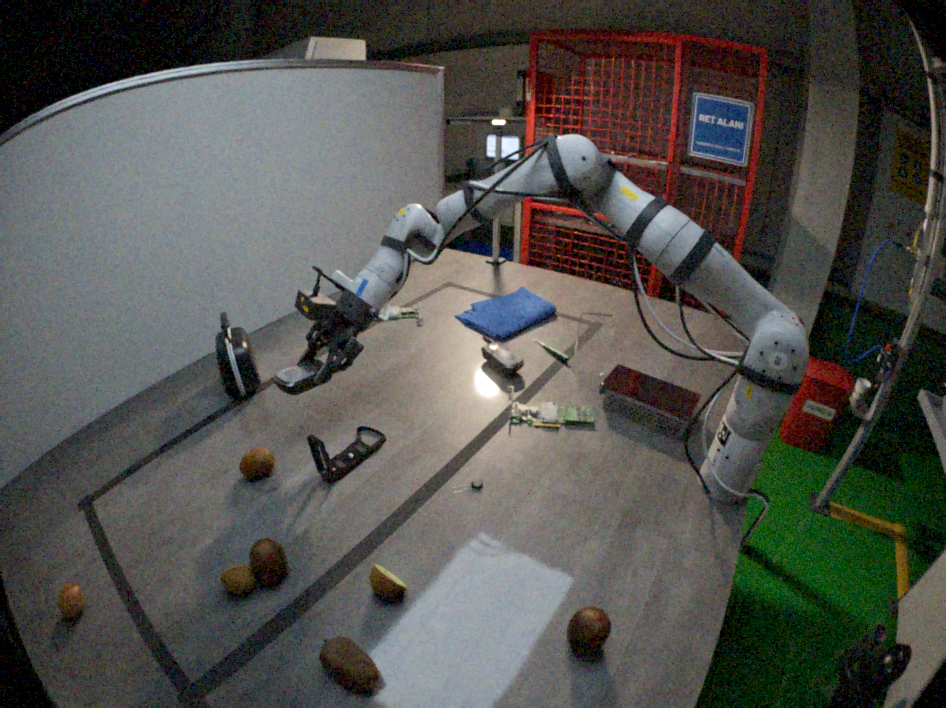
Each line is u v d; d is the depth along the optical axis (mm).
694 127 1590
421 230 742
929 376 1828
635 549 580
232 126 872
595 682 410
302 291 681
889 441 1866
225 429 785
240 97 852
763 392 532
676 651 433
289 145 1041
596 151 572
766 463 1827
